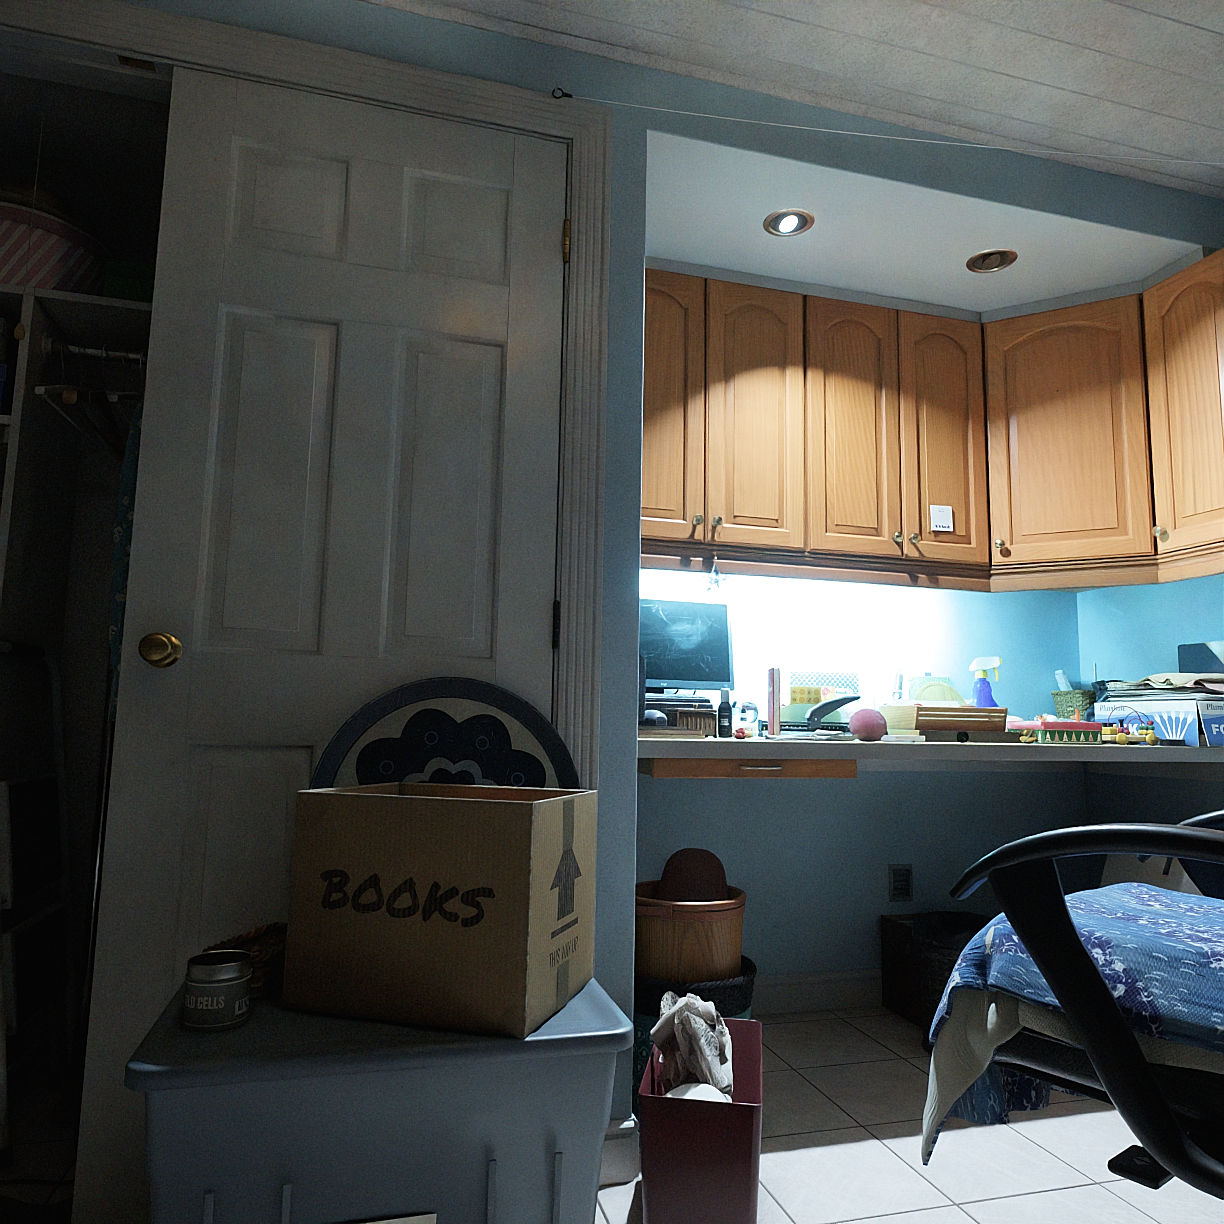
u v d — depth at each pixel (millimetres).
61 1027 2069
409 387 1682
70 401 1767
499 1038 1085
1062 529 2476
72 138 2196
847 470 2464
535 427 1733
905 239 2284
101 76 1644
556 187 1804
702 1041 1439
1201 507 2232
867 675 2775
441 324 1705
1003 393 2596
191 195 1604
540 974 1139
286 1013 1175
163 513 1530
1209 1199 1581
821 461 2443
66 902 2016
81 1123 1395
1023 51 1856
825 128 2003
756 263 2417
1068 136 2117
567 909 1240
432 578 1647
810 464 2434
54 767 2137
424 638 1633
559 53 1841
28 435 1889
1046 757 2091
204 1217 984
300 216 1657
